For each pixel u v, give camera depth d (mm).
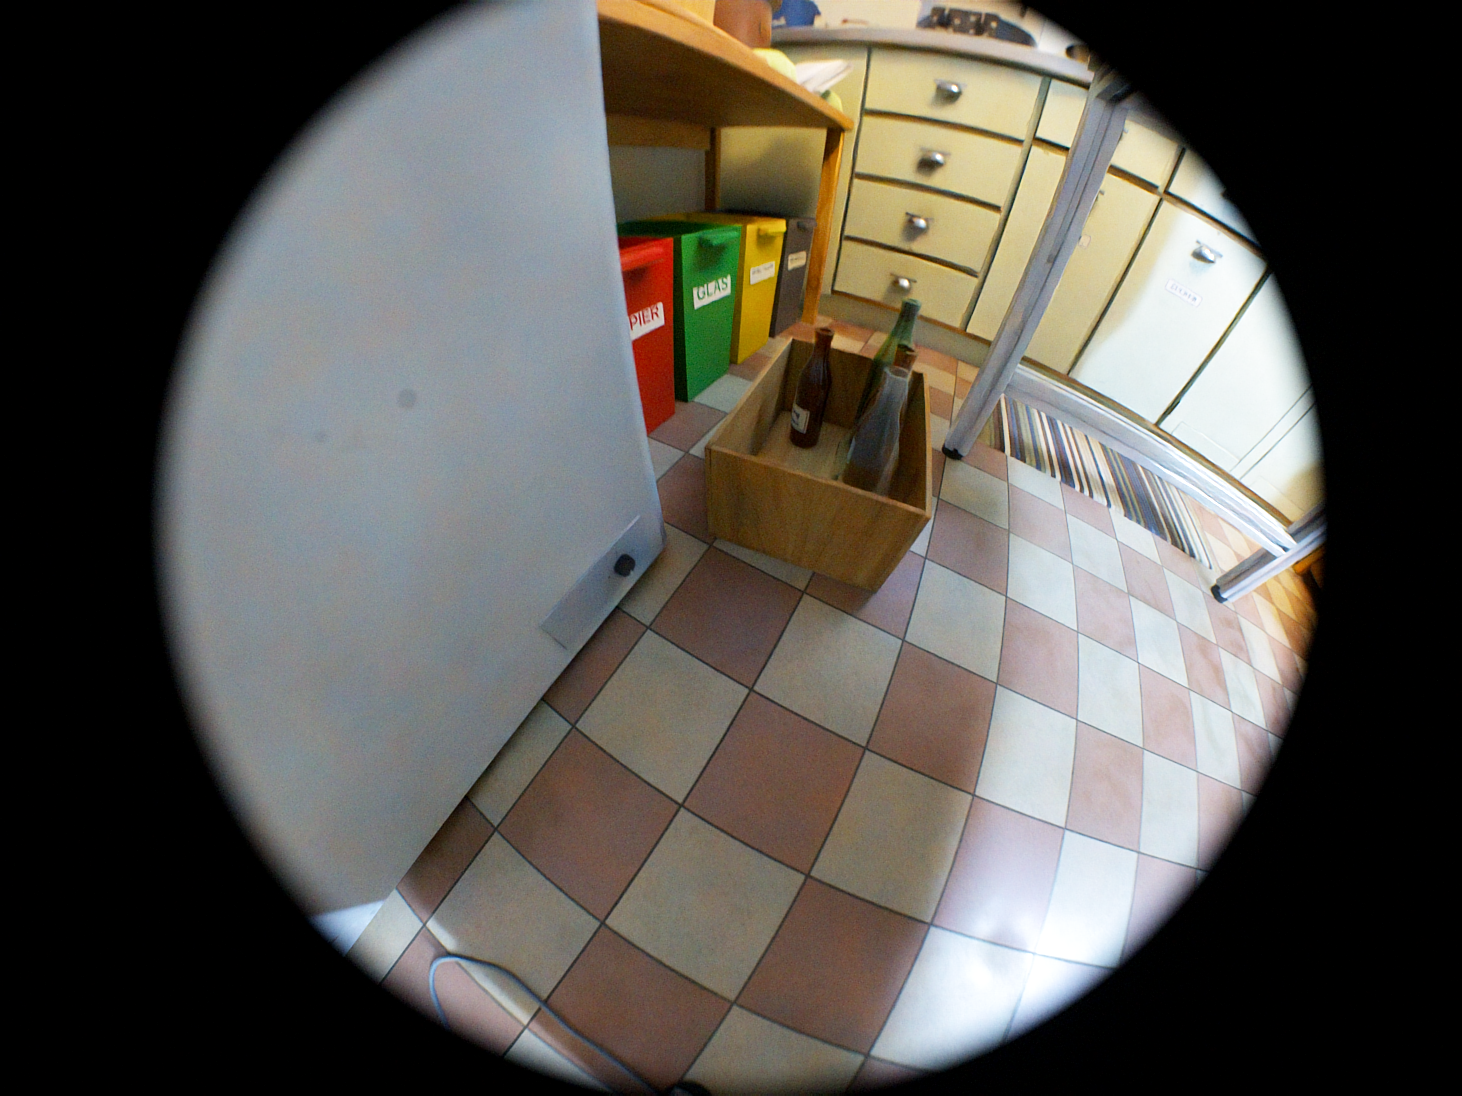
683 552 504
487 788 289
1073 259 603
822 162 758
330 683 122
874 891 247
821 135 701
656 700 374
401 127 65
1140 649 396
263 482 79
